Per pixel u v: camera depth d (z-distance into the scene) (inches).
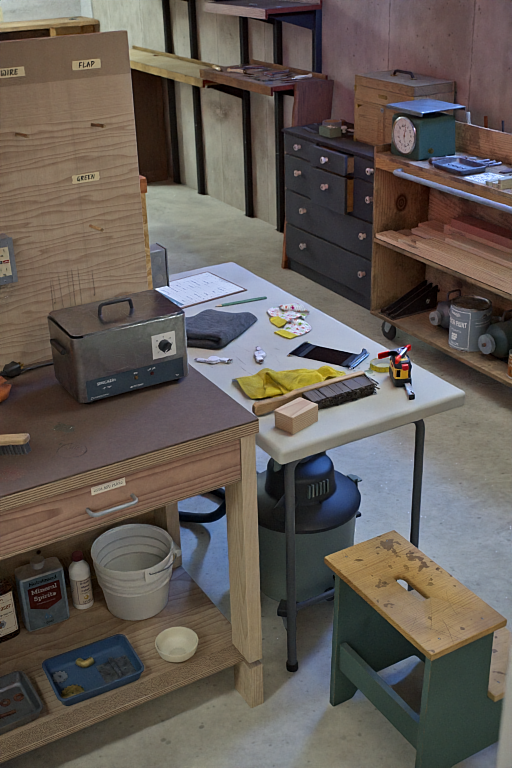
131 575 97.62
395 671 101.73
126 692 91.91
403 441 145.38
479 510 128.30
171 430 81.78
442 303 166.63
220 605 112.23
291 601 98.05
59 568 98.74
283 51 222.74
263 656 104.35
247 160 246.91
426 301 176.18
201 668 94.56
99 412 85.10
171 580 107.17
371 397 94.83
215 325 109.09
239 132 249.98
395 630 97.92
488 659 84.35
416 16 180.52
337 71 206.40
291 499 92.73
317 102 206.44
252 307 117.14
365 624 95.17
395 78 178.61
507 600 111.57
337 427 89.55
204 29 252.87
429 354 173.21
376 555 90.72
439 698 82.77
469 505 129.43
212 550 121.94
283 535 103.24
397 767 90.34
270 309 115.80
